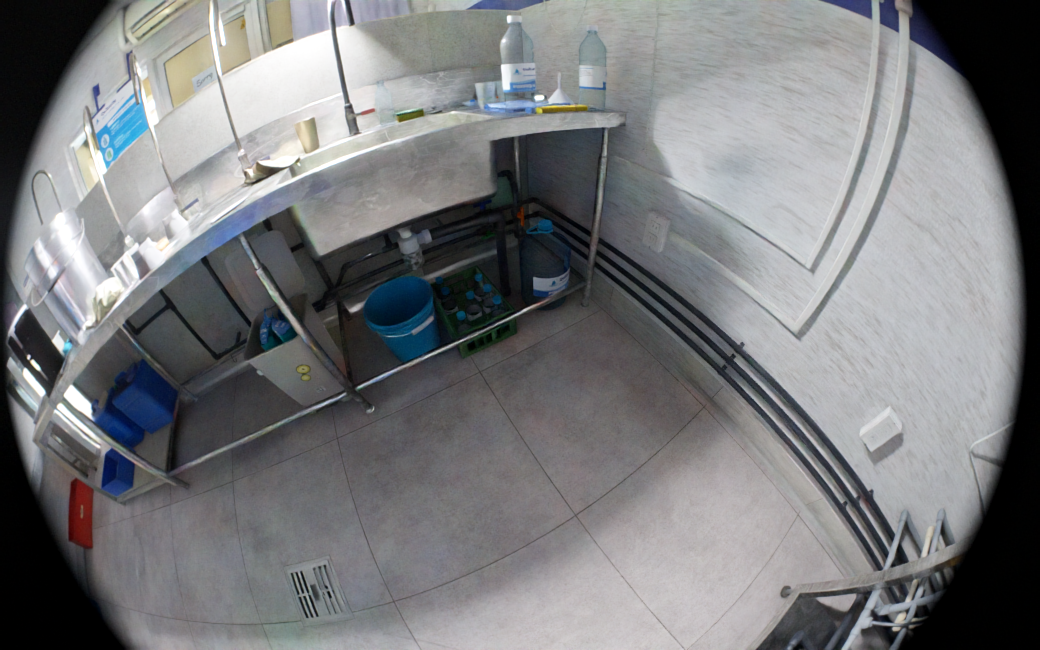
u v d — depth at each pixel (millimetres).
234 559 463
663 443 817
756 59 313
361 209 611
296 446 837
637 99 662
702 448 781
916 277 175
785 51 241
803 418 508
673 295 858
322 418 927
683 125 588
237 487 673
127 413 493
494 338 1121
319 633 372
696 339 876
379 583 542
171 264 307
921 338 175
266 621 334
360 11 1080
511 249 1605
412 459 834
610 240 1082
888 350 269
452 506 730
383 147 465
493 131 556
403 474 797
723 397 830
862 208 262
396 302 1127
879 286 275
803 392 529
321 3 872
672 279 882
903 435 207
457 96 937
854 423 368
